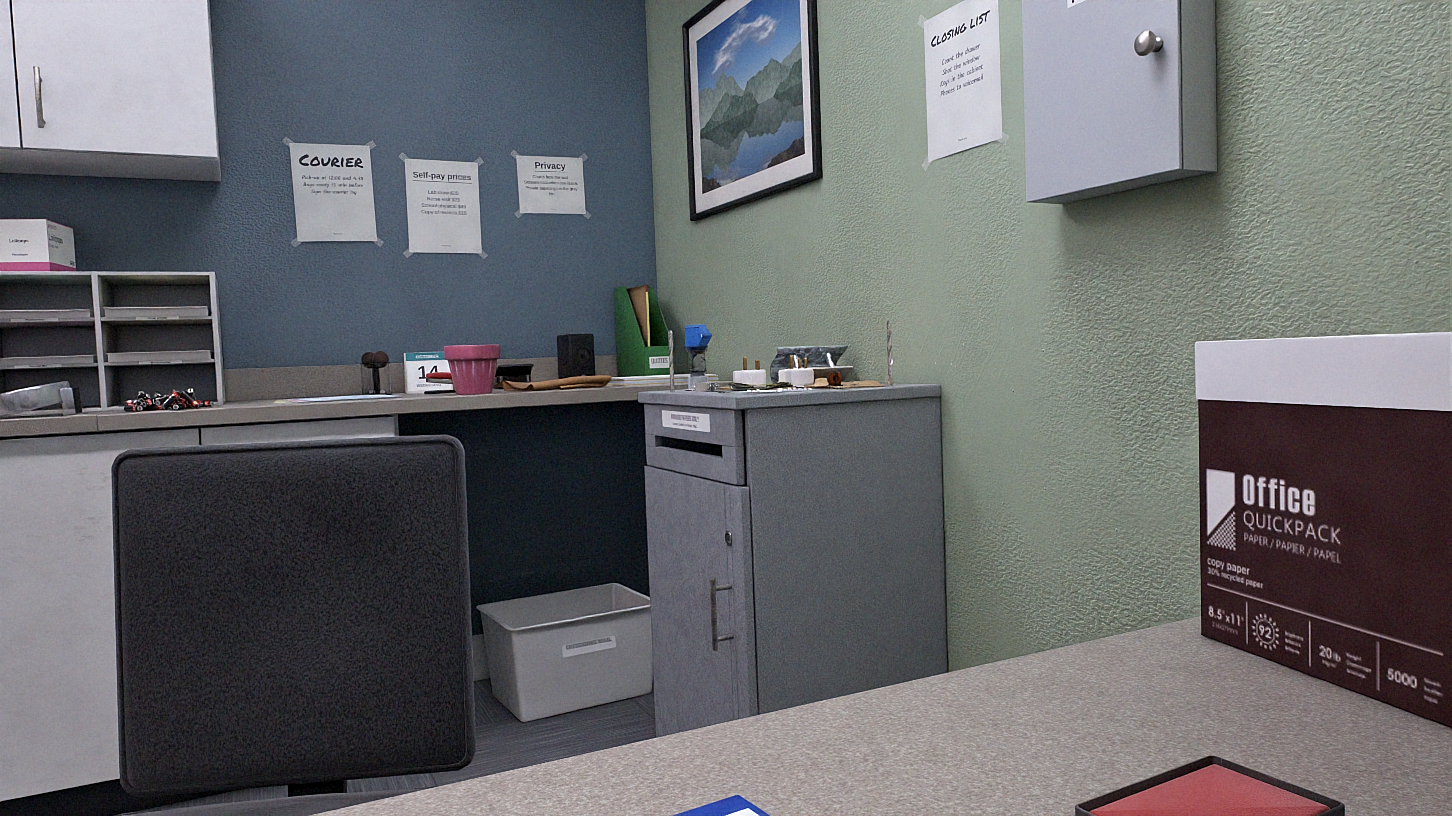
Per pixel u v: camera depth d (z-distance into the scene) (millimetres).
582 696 2764
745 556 1798
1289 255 1312
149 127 2353
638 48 3249
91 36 2295
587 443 3212
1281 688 677
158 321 2446
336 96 2841
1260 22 1329
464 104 3003
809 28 2315
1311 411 685
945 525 1999
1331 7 1243
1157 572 1534
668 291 3219
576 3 3150
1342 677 672
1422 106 1155
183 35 2378
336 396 2817
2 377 2455
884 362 2156
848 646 1903
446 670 1242
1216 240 1408
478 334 3044
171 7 2365
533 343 3122
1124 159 1447
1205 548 793
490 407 2454
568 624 2720
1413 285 1175
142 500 1210
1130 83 1429
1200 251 1433
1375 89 1201
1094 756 577
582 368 3029
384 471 1241
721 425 1847
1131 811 479
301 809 1159
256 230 2759
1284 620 718
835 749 602
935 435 1981
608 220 3221
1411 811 497
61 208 2555
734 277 2785
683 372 3148
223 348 2732
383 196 2907
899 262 2086
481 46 3021
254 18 2741
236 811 1155
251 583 1220
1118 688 689
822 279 2365
